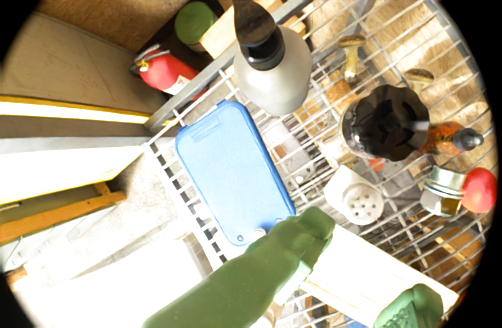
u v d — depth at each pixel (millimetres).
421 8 303
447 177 234
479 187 221
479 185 222
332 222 101
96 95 748
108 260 760
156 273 419
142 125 383
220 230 351
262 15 127
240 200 336
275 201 322
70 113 638
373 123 165
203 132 340
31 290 2067
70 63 710
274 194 321
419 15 319
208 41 908
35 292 2041
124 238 1538
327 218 101
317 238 96
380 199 212
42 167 780
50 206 1039
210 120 333
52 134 222
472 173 237
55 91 594
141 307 442
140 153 1302
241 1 130
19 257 1012
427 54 367
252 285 59
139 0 940
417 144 160
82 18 842
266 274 66
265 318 262
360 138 171
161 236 1445
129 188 1472
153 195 1425
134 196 1468
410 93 157
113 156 1121
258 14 127
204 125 337
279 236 88
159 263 413
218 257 377
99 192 1333
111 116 795
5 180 676
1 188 692
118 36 1053
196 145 346
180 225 1220
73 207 1122
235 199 338
